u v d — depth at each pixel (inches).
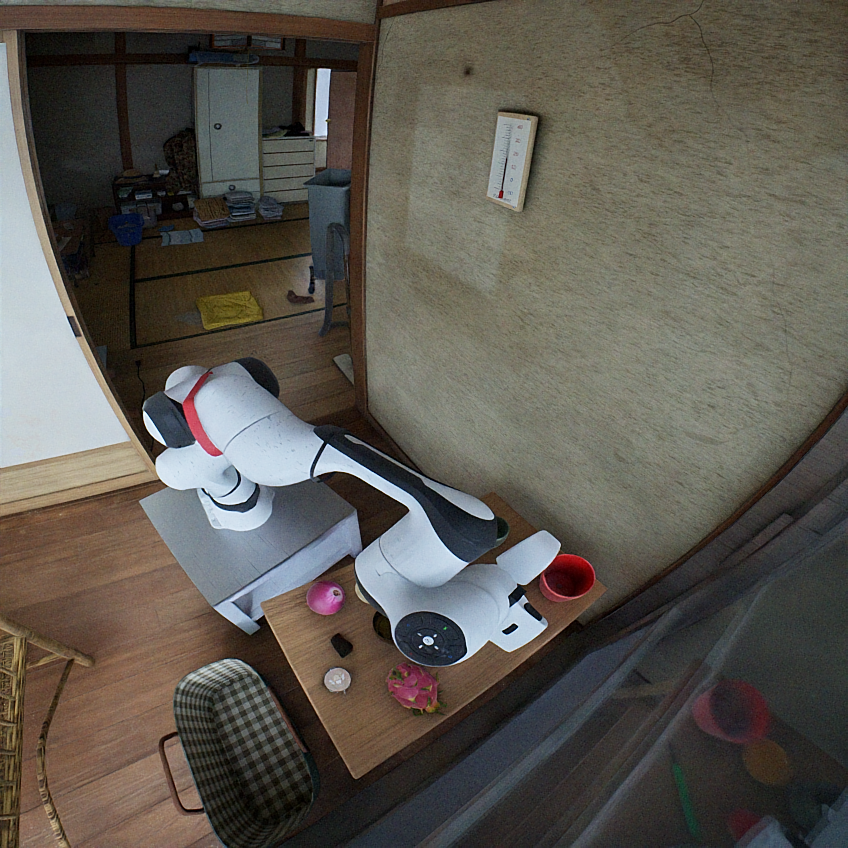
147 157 144.01
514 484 36.12
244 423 17.05
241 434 16.62
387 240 47.81
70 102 119.04
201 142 141.40
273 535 30.13
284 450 16.33
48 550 29.28
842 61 13.81
